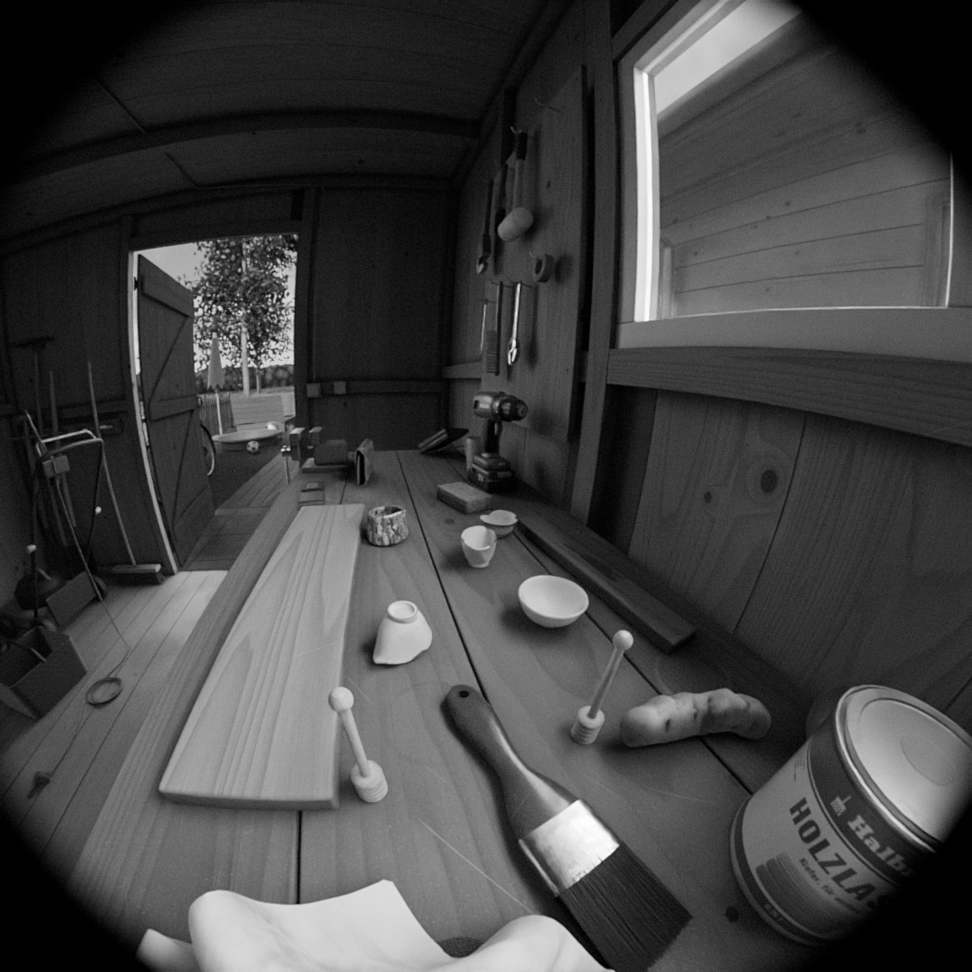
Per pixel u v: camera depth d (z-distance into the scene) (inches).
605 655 11.68
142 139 22.27
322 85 25.28
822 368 8.13
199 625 10.88
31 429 40.57
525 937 2.86
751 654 10.83
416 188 54.60
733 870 3.97
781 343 9.79
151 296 48.48
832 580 9.08
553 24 17.22
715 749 7.24
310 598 12.70
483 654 11.76
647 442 19.54
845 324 7.21
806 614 10.03
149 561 60.94
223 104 23.33
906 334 5.39
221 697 7.37
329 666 9.47
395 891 4.14
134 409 49.50
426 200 56.63
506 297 33.29
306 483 29.07
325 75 23.69
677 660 11.11
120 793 4.21
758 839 3.86
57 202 24.95
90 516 52.07
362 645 11.65
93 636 38.82
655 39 9.32
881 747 2.81
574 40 16.06
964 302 3.63
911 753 2.46
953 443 4.60
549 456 31.88
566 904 3.74
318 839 4.98
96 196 28.83
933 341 4.68
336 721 7.66
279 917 2.48
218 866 3.73
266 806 5.19
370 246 57.12
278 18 14.25
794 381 9.28
